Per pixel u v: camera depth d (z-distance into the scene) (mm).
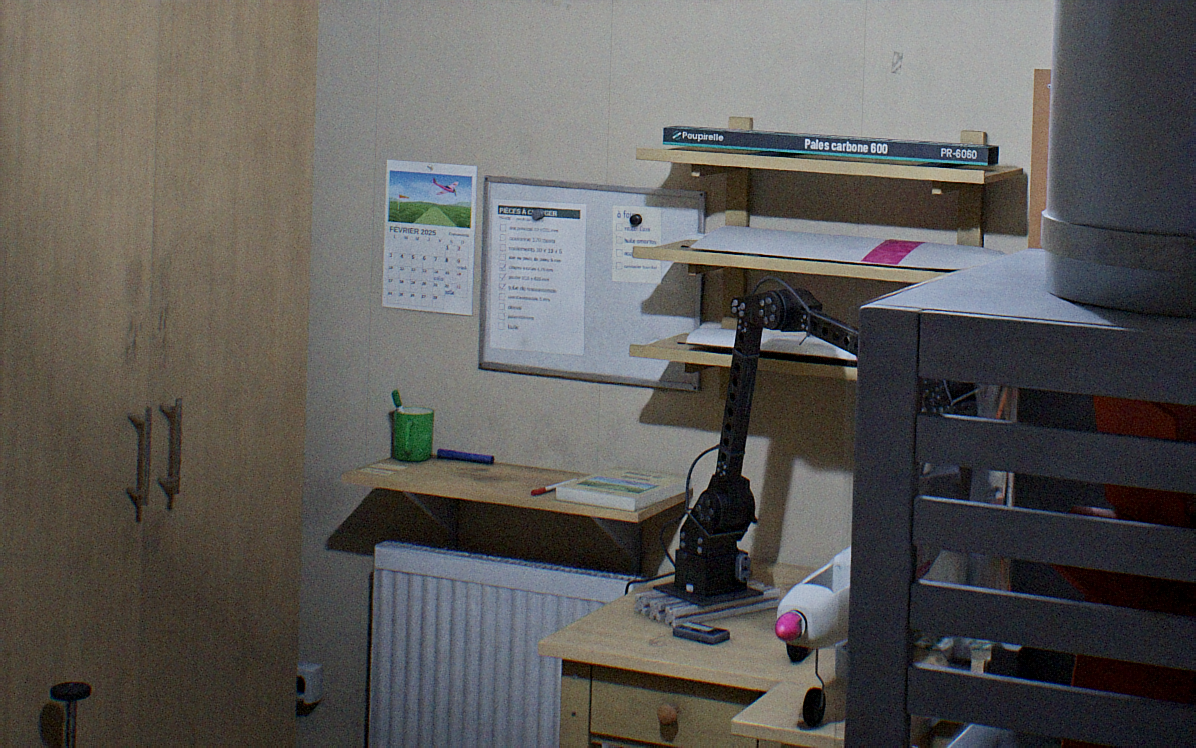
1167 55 777
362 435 4760
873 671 775
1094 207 796
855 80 4354
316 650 4801
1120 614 743
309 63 4483
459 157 4675
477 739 4539
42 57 3769
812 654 3816
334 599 4784
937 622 766
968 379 762
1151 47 780
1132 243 782
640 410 4522
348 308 4773
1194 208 773
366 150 4757
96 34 3889
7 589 3739
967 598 762
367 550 4755
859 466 777
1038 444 753
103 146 3915
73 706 3781
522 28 4621
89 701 3934
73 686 3795
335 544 4784
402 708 4604
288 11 4411
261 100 4341
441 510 4607
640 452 4522
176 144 4108
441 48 4691
